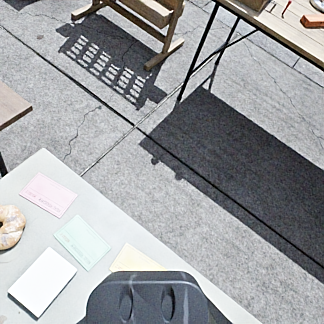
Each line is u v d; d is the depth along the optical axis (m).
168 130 1.820
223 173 1.749
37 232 0.622
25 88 1.725
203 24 2.518
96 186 1.511
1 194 0.645
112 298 0.116
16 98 0.785
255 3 1.318
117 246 0.647
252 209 1.665
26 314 0.544
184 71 2.141
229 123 1.976
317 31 1.377
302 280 1.514
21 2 2.108
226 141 1.887
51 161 0.714
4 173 1.056
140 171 1.620
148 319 0.114
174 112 1.909
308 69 2.544
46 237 0.622
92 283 0.597
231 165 1.795
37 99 1.704
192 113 1.942
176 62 2.173
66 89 1.796
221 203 1.637
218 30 2.525
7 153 1.489
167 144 1.761
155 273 0.134
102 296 0.116
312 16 1.375
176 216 1.532
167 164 1.687
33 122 1.619
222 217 1.593
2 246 0.576
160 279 0.120
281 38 1.290
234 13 1.389
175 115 1.898
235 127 1.970
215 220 1.573
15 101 0.779
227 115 2.012
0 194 0.645
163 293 0.117
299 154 1.982
